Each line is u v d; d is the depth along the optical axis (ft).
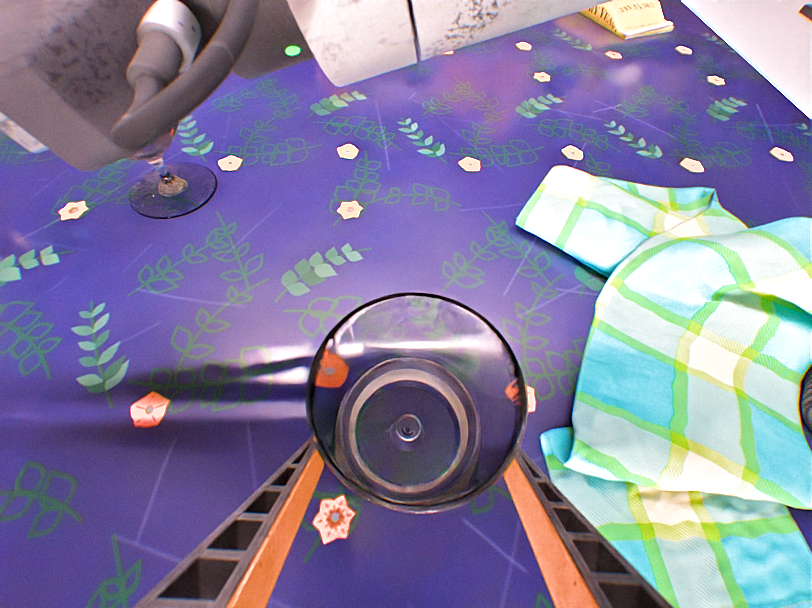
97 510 0.634
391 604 0.583
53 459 0.673
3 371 0.756
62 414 0.716
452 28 0.321
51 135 0.259
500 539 0.636
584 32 1.743
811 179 1.212
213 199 1.047
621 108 1.397
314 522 0.638
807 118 1.415
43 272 0.890
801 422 0.770
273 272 0.919
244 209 1.031
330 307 0.871
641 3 1.764
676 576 0.612
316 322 0.848
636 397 0.753
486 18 0.317
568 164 1.201
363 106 1.331
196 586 0.259
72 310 0.838
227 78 1.393
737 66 1.622
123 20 0.260
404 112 1.321
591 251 0.930
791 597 0.604
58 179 1.064
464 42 0.352
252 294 0.882
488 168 1.172
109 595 0.574
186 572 0.249
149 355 0.788
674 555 0.628
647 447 0.664
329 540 0.625
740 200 1.141
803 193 1.172
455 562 0.616
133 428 0.708
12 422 0.704
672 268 0.841
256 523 0.299
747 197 1.150
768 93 1.506
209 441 0.701
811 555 0.639
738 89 1.513
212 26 0.310
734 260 0.803
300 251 0.959
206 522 0.631
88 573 0.588
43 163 1.098
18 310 0.833
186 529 0.624
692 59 1.640
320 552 0.615
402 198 1.082
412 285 0.916
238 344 0.811
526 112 1.355
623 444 0.668
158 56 0.251
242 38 0.212
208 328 0.828
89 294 0.863
